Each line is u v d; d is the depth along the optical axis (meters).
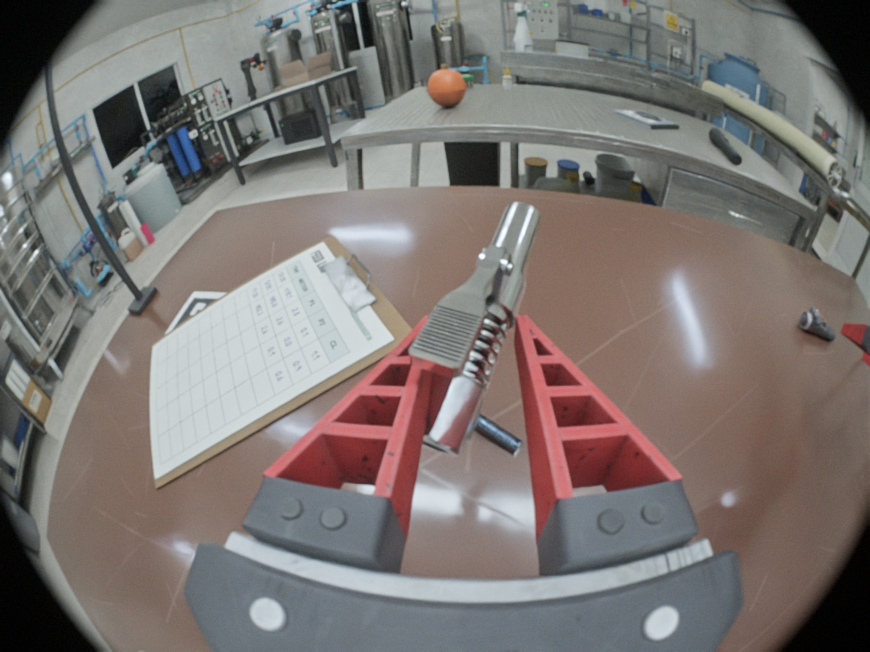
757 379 0.213
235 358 0.300
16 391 0.557
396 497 0.054
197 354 0.310
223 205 2.524
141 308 0.393
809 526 0.089
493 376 0.264
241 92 3.321
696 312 0.279
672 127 0.552
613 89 0.855
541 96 0.720
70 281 1.241
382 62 2.650
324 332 0.310
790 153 0.414
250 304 0.353
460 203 0.450
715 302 0.284
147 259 1.902
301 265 0.389
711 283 0.303
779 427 0.173
